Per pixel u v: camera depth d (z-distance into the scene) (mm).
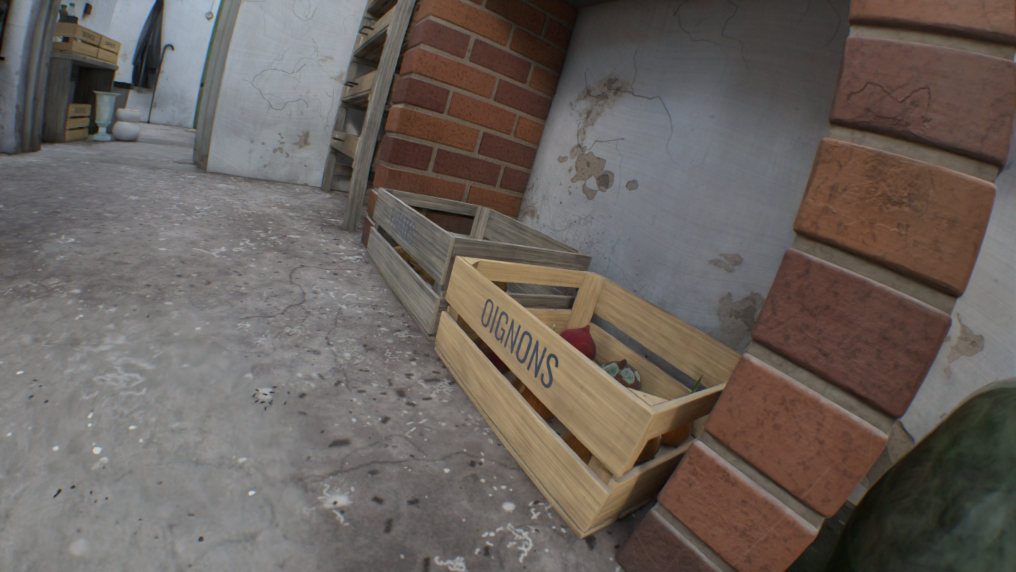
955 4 98
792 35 487
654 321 555
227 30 1157
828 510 155
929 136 126
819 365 175
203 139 1282
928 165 128
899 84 136
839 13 414
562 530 299
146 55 2585
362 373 447
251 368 380
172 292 453
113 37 2354
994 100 93
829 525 342
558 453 322
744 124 576
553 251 644
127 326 347
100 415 227
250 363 387
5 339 221
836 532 330
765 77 538
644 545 253
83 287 367
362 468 308
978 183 106
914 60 126
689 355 501
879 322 150
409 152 851
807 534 161
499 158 984
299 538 221
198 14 2779
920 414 331
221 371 355
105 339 309
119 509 170
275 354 420
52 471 158
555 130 988
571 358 321
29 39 667
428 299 574
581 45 917
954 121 114
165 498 199
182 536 180
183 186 1011
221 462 253
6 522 104
